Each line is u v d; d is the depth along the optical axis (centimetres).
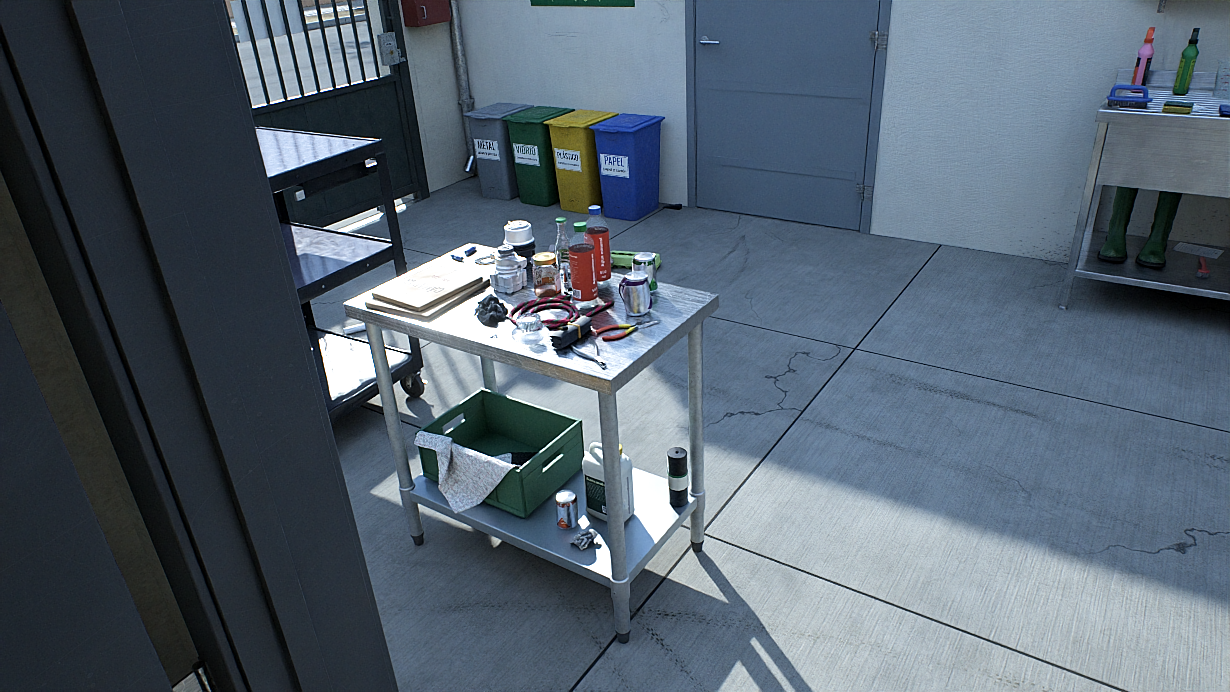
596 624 228.2
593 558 219.4
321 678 87.9
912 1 415.0
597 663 216.4
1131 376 326.2
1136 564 236.9
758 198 508.7
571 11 526.4
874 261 442.1
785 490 275.3
